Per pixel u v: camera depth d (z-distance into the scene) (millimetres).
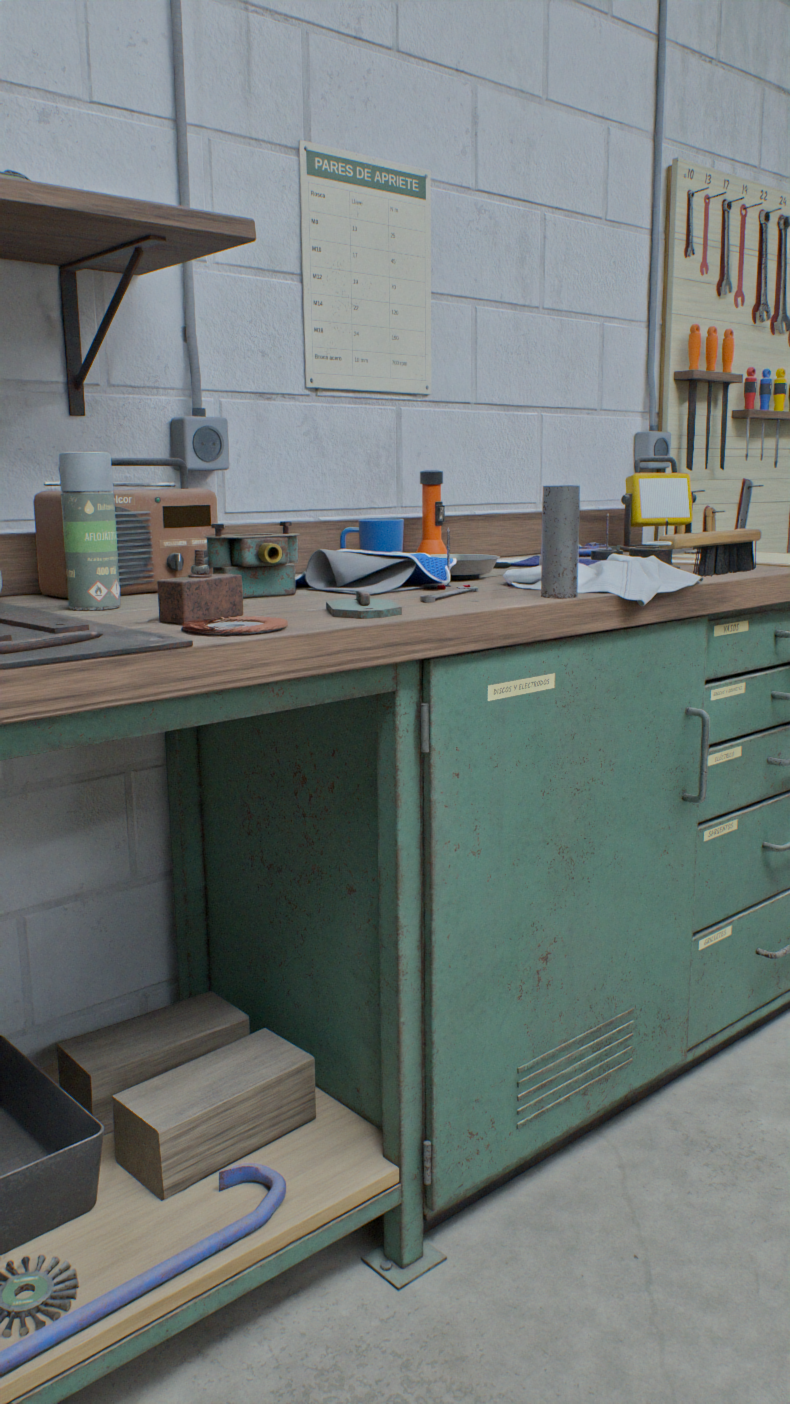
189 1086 1473
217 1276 1276
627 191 2397
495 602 1440
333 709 1488
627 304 2453
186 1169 1411
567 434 2383
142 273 1660
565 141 2249
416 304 2044
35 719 1025
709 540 1745
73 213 1284
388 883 1386
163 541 1598
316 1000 1622
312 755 1541
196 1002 1710
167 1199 1397
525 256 2221
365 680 1286
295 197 1845
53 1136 1472
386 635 1258
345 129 1891
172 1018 1660
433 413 2119
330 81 1857
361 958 1521
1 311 1554
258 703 1190
